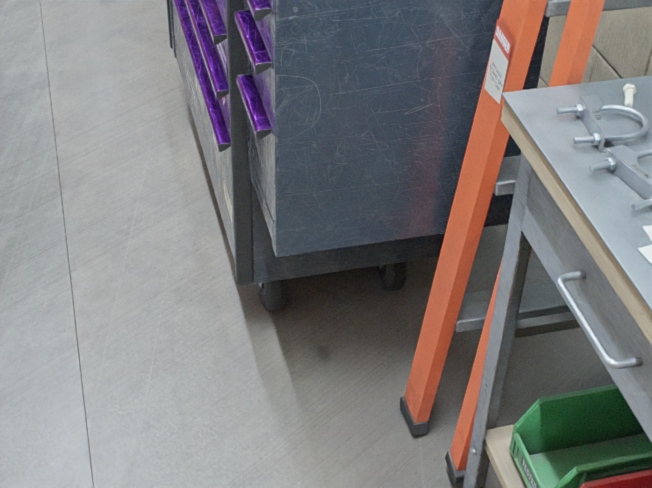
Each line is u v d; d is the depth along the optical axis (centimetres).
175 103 288.6
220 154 212.0
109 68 301.3
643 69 216.5
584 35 132.7
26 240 243.9
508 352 164.1
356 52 153.3
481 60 159.5
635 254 112.0
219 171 217.4
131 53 307.8
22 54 305.8
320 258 209.9
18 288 231.7
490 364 162.1
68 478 193.9
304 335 223.1
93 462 196.8
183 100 289.8
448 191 174.2
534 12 139.3
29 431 201.9
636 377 115.6
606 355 114.0
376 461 198.7
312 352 219.5
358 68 155.0
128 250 242.2
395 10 150.5
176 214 252.5
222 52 188.8
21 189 258.2
